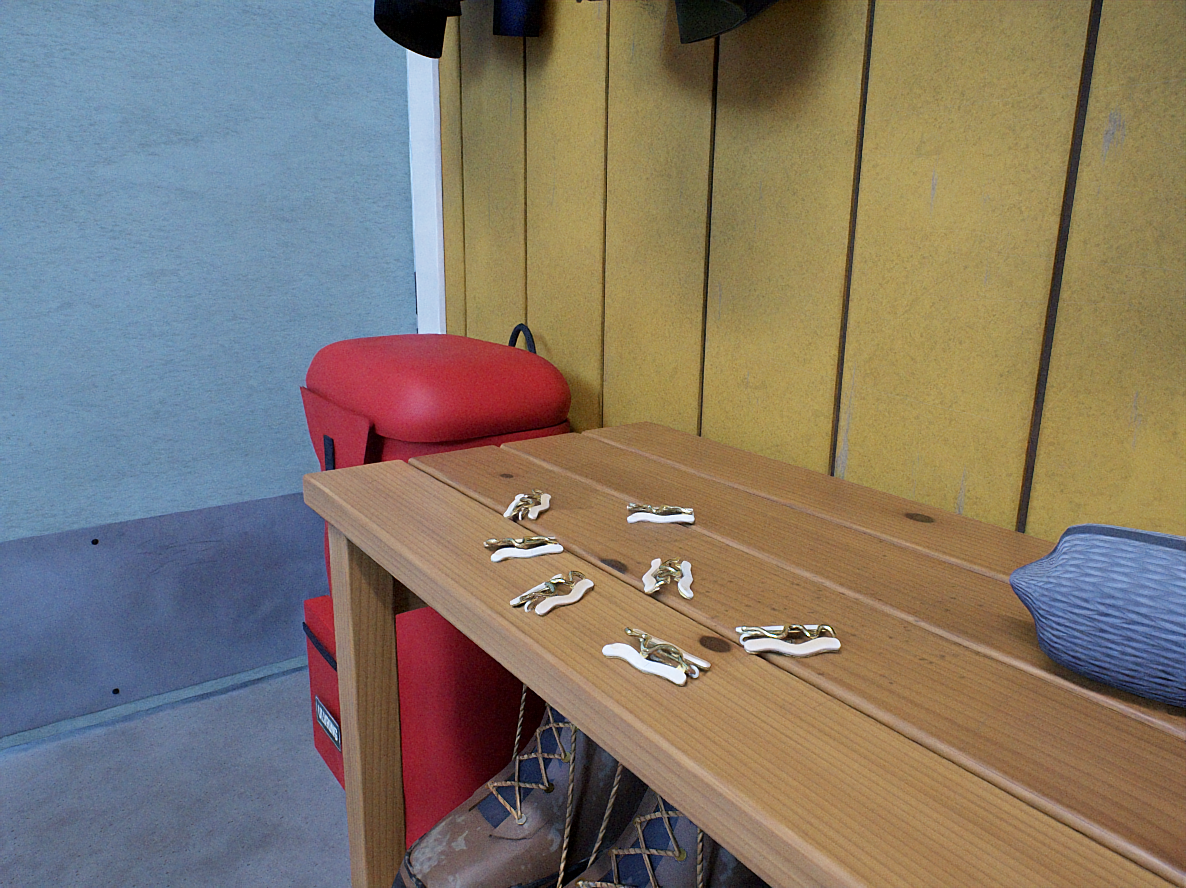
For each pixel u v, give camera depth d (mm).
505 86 958
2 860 870
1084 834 271
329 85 1084
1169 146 448
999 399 541
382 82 1121
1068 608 338
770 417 701
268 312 1099
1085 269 489
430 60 1069
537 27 853
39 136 924
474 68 1007
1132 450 482
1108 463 493
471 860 612
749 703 335
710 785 290
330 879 850
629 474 636
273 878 850
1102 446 494
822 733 316
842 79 602
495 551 485
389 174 1152
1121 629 324
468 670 810
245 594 1158
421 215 1147
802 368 667
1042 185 502
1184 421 459
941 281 562
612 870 572
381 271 1174
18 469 977
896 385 600
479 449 700
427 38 925
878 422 616
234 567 1142
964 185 540
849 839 261
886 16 568
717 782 289
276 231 1084
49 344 969
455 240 1103
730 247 712
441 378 754
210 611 1136
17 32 895
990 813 274
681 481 620
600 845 614
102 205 970
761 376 703
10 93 902
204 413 1080
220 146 1027
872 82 583
